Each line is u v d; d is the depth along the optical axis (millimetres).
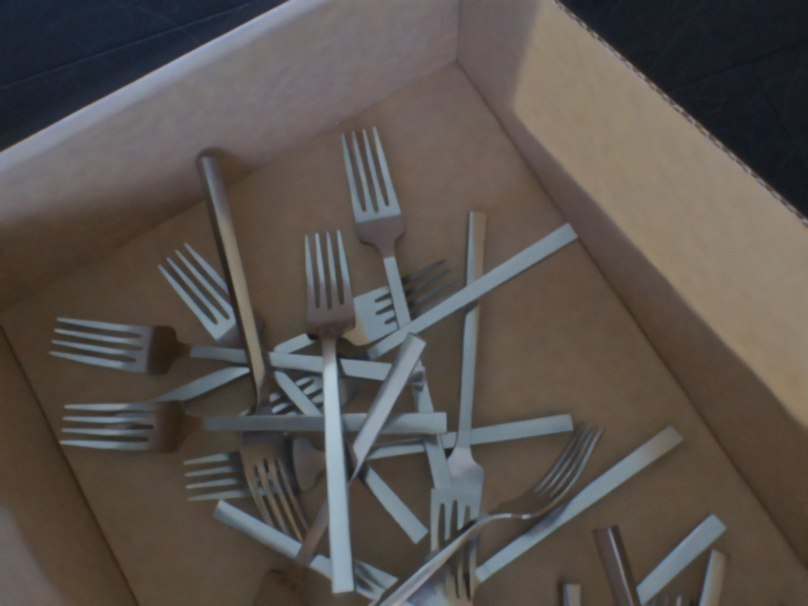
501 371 397
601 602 372
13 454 344
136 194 382
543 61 344
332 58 370
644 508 381
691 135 278
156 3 451
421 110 430
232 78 343
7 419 357
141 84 323
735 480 383
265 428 360
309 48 354
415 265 410
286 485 379
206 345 403
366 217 415
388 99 432
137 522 384
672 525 379
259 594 369
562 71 334
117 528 383
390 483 386
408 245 413
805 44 438
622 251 375
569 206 403
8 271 379
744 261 290
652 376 395
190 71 325
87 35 447
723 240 295
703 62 436
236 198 420
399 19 372
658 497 382
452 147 425
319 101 397
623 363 397
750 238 280
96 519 385
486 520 358
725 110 430
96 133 326
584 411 392
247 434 369
